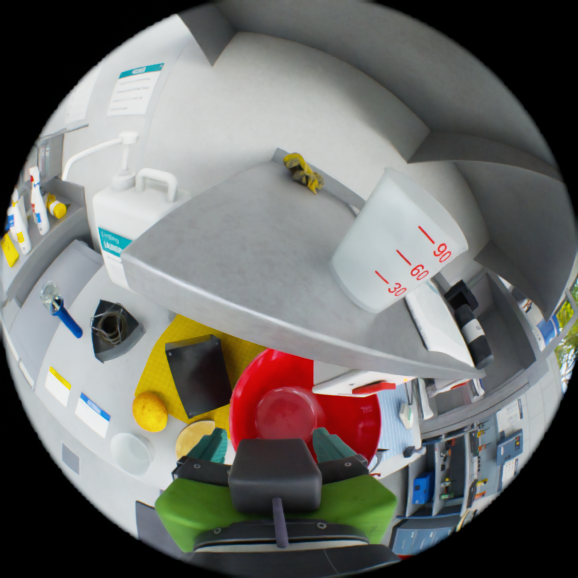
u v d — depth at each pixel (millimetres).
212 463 55
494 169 121
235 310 65
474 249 413
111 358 206
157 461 141
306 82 199
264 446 55
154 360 266
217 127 274
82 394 118
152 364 259
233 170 354
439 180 302
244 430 240
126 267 52
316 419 334
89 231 433
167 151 297
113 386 181
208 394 253
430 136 220
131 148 261
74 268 296
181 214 80
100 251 526
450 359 146
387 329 107
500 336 492
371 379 132
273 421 303
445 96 81
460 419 506
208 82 182
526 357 203
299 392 370
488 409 365
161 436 181
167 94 177
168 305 67
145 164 309
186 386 231
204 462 54
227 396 276
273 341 79
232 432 162
